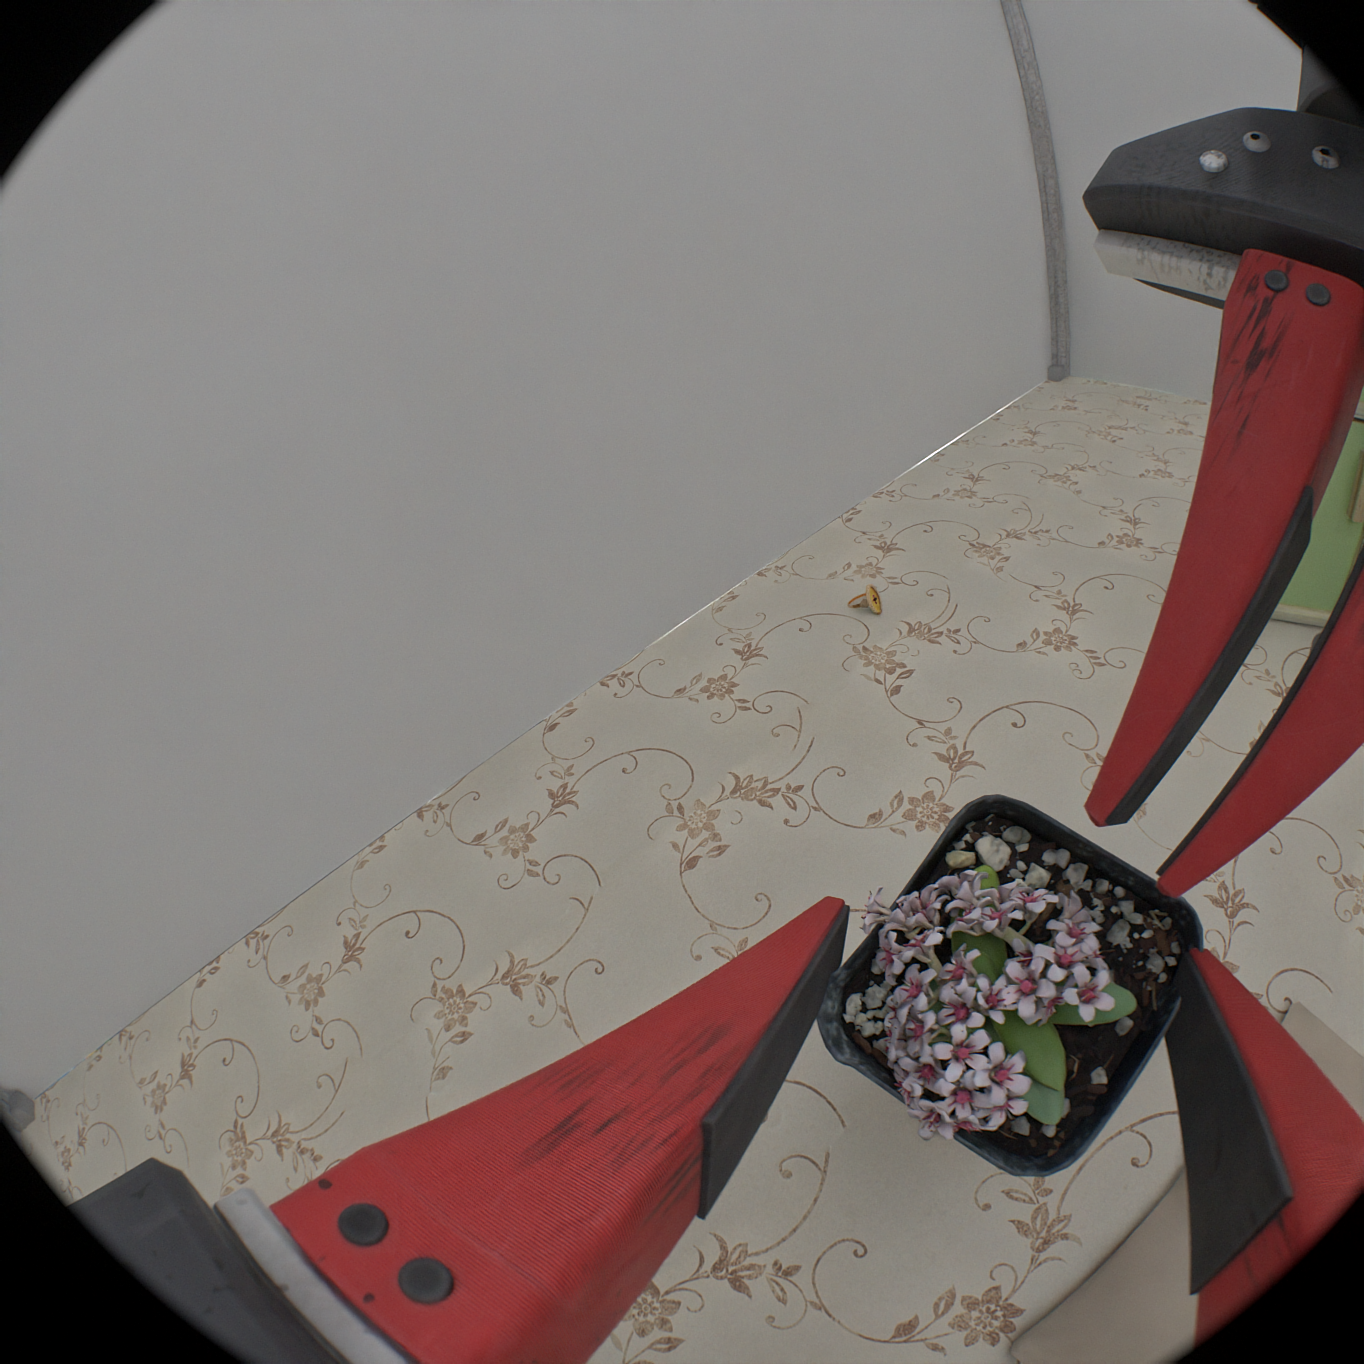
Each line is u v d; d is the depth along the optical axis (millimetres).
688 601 365
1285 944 123
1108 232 84
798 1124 141
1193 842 60
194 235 131
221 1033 186
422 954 216
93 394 128
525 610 295
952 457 477
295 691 227
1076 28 311
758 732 279
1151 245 76
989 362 509
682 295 284
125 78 68
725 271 294
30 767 140
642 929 210
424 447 232
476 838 265
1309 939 119
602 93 206
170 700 187
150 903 193
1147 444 427
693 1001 68
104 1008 174
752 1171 132
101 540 149
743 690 306
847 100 291
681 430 317
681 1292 102
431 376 222
